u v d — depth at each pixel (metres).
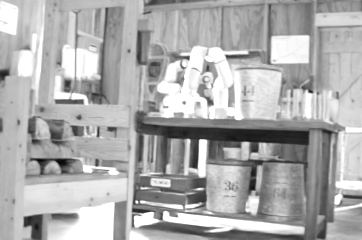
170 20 6.601
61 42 5.380
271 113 2.841
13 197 1.310
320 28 5.757
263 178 2.841
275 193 2.755
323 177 3.011
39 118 1.494
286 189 2.744
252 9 6.126
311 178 2.635
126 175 1.864
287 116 2.849
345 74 5.630
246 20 6.153
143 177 3.083
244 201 2.940
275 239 2.932
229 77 3.122
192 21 6.464
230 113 3.235
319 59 5.749
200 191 3.290
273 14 6.010
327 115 2.927
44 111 2.027
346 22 5.549
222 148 6.212
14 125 1.319
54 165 1.573
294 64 5.876
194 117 3.002
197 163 6.344
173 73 5.356
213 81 6.200
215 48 3.111
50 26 2.062
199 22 6.422
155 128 3.381
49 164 1.552
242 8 6.182
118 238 1.873
